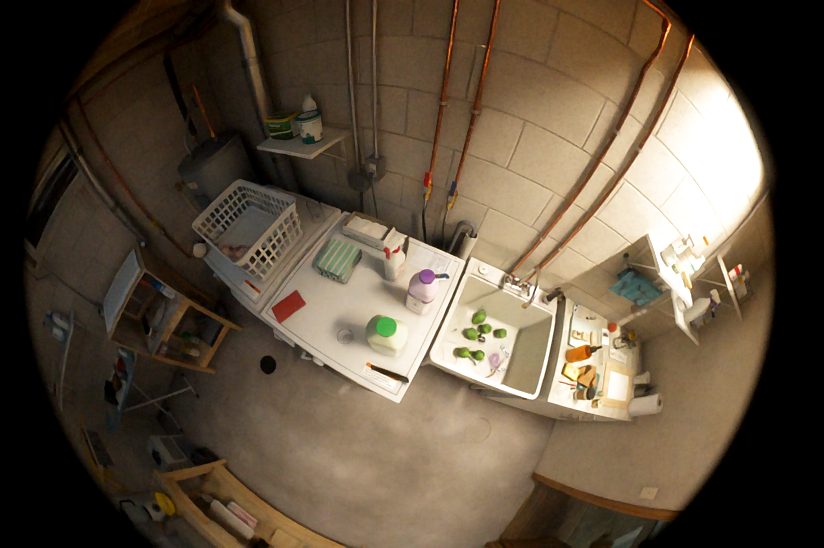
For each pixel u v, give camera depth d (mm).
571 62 258
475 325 1243
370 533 756
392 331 533
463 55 402
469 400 1458
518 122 504
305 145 745
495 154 638
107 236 482
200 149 866
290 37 460
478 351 1078
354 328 797
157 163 720
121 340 485
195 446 914
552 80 337
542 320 1026
